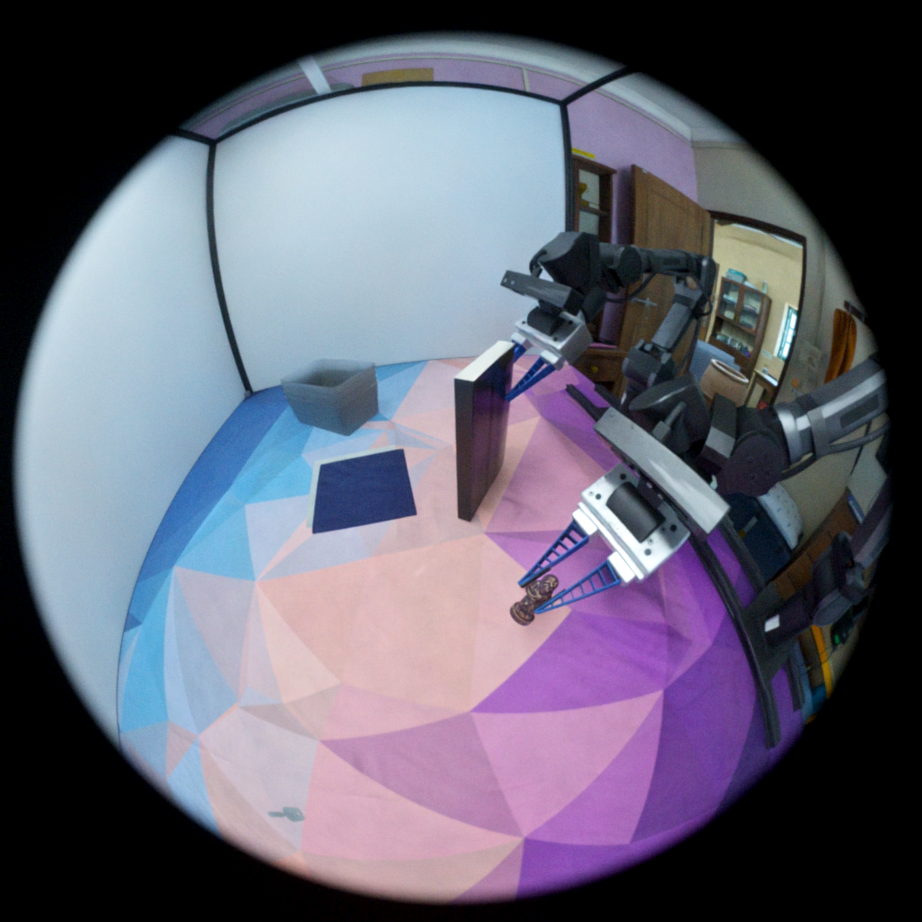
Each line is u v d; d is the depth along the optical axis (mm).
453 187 493
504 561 337
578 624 265
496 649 253
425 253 631
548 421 575
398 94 207
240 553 334
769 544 757
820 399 68
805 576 459
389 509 403
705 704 140
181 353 429
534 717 190
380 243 588
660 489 153
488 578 320
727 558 286
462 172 458
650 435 167
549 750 158
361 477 456
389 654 249
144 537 300
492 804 114
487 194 516
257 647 233
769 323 1516
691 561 300
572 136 607
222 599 272
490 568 331
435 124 322
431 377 755
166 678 147
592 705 189
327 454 509
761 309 1450
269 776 105
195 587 275
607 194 828
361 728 181
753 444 125
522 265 685
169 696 128
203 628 231
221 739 119
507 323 816
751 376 2125
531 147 389
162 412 385
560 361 316
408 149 382
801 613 97
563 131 321
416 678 230
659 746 124
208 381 563
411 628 274
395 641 261
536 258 267
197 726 117
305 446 533
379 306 720
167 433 406
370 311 725
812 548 449
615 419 191
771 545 742
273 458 507
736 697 122
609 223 948
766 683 97
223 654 212
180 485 446
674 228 881
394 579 321
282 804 77
